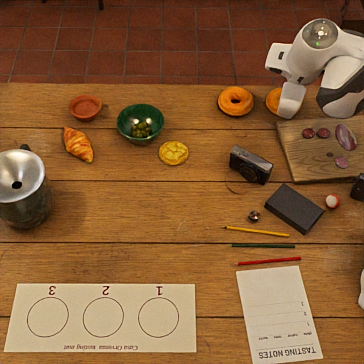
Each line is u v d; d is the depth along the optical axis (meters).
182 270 1.098
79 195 1.211
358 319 1.038
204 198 1.211
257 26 2.805
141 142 1.267
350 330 1.024
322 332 1.021
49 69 2.569
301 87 1.161
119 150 1.296
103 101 1.400
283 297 1.063
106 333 1.011
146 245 1.133
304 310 1.047
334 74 0.997
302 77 1.090
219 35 2.753
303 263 1.113
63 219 1.170
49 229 1.154
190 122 1.358
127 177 1.246
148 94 1.419
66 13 2.848
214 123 1.357
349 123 1.341
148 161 1.277
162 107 1.390
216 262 1.111
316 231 1.162
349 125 1.336
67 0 2.922
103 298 1.055
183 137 1.326
